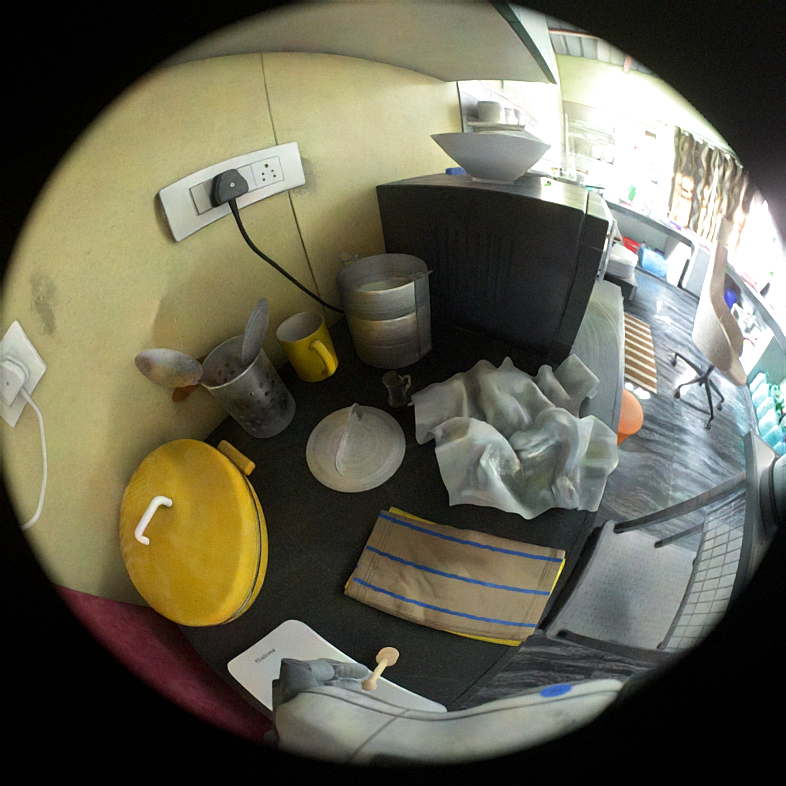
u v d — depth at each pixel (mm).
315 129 280
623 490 896
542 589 193
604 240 221
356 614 206
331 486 310
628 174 1844
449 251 373
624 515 814
